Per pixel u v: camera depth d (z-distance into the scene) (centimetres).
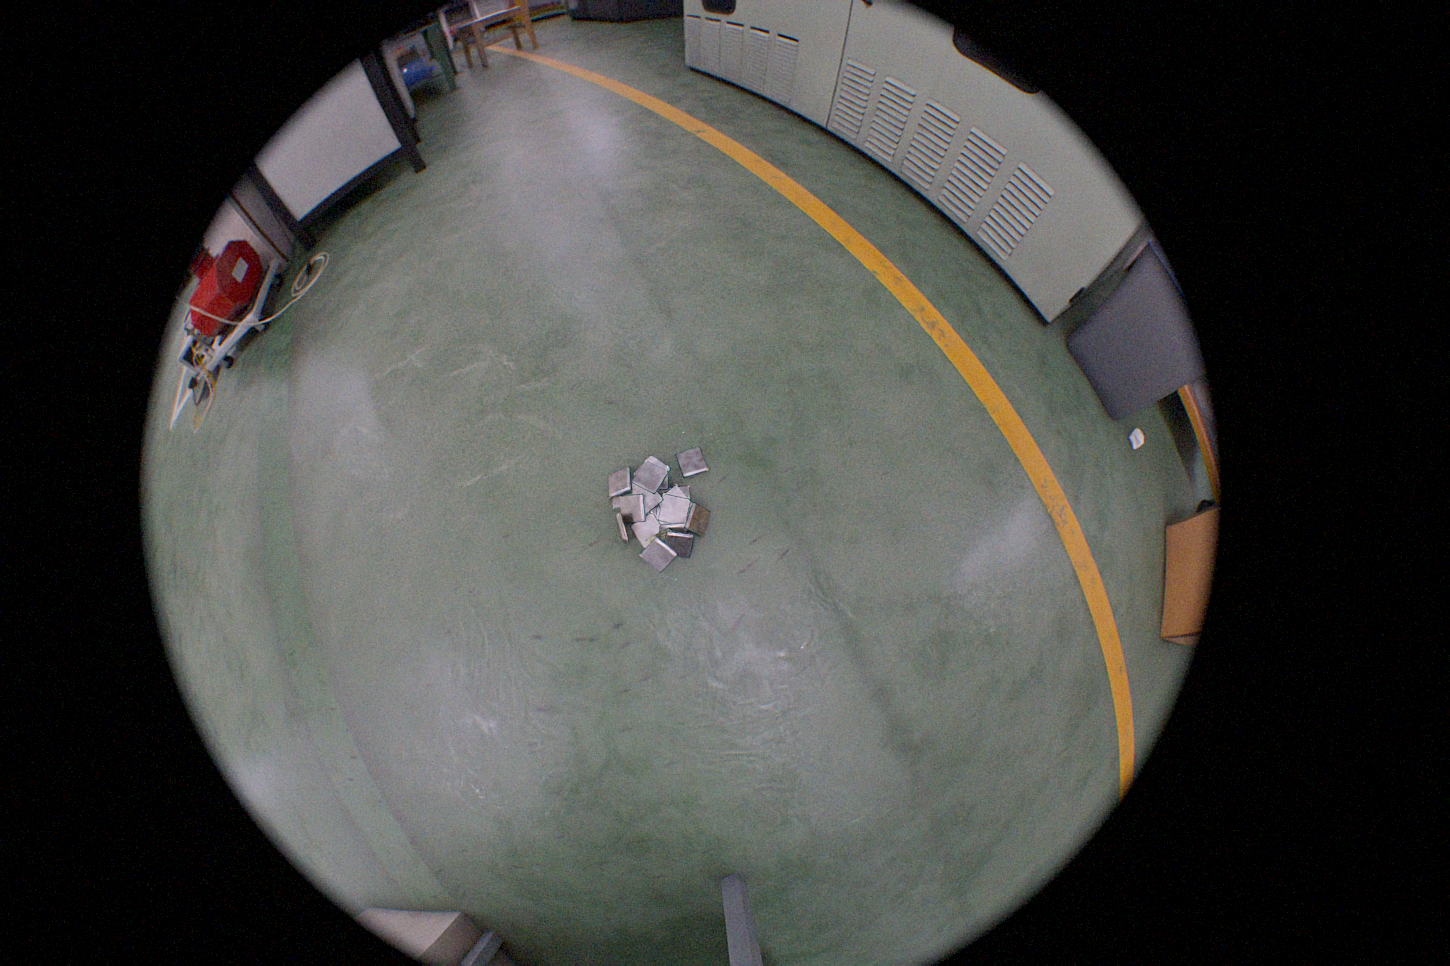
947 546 54.3
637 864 42.3
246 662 49.3
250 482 61.7
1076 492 55.6
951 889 35.4
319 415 65.1
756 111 94.1
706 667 51.0
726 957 35.0
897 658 50.1
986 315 67.3
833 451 59.1
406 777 45.5
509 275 72.0
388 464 60.9
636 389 62.9
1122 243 32.7
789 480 58.0
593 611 53.5
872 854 40.7
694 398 62.1
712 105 95.8
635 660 51.5
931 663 49.5
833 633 51.6
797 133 88.9
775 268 70.0
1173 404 61.9
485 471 59.8
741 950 24.2
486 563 55.7
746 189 78.3
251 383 71.0
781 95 88.6
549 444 60.7
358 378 67.0
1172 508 52.5
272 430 65.3
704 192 78.1
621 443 60.3
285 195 62.0
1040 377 62.9
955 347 64.6
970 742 45.0
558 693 50.3
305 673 49.8
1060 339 66.3
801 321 66.1
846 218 75.3
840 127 81.4
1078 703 43.9
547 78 117.3
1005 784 41.6
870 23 42.1
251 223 60.1
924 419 60.3
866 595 52.9
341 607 53.7
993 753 43.9
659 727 48.8
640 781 46.5
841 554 54.7
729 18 71.1
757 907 38.9
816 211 75.7
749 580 54.2
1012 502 55.7
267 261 77.2
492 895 39.1
